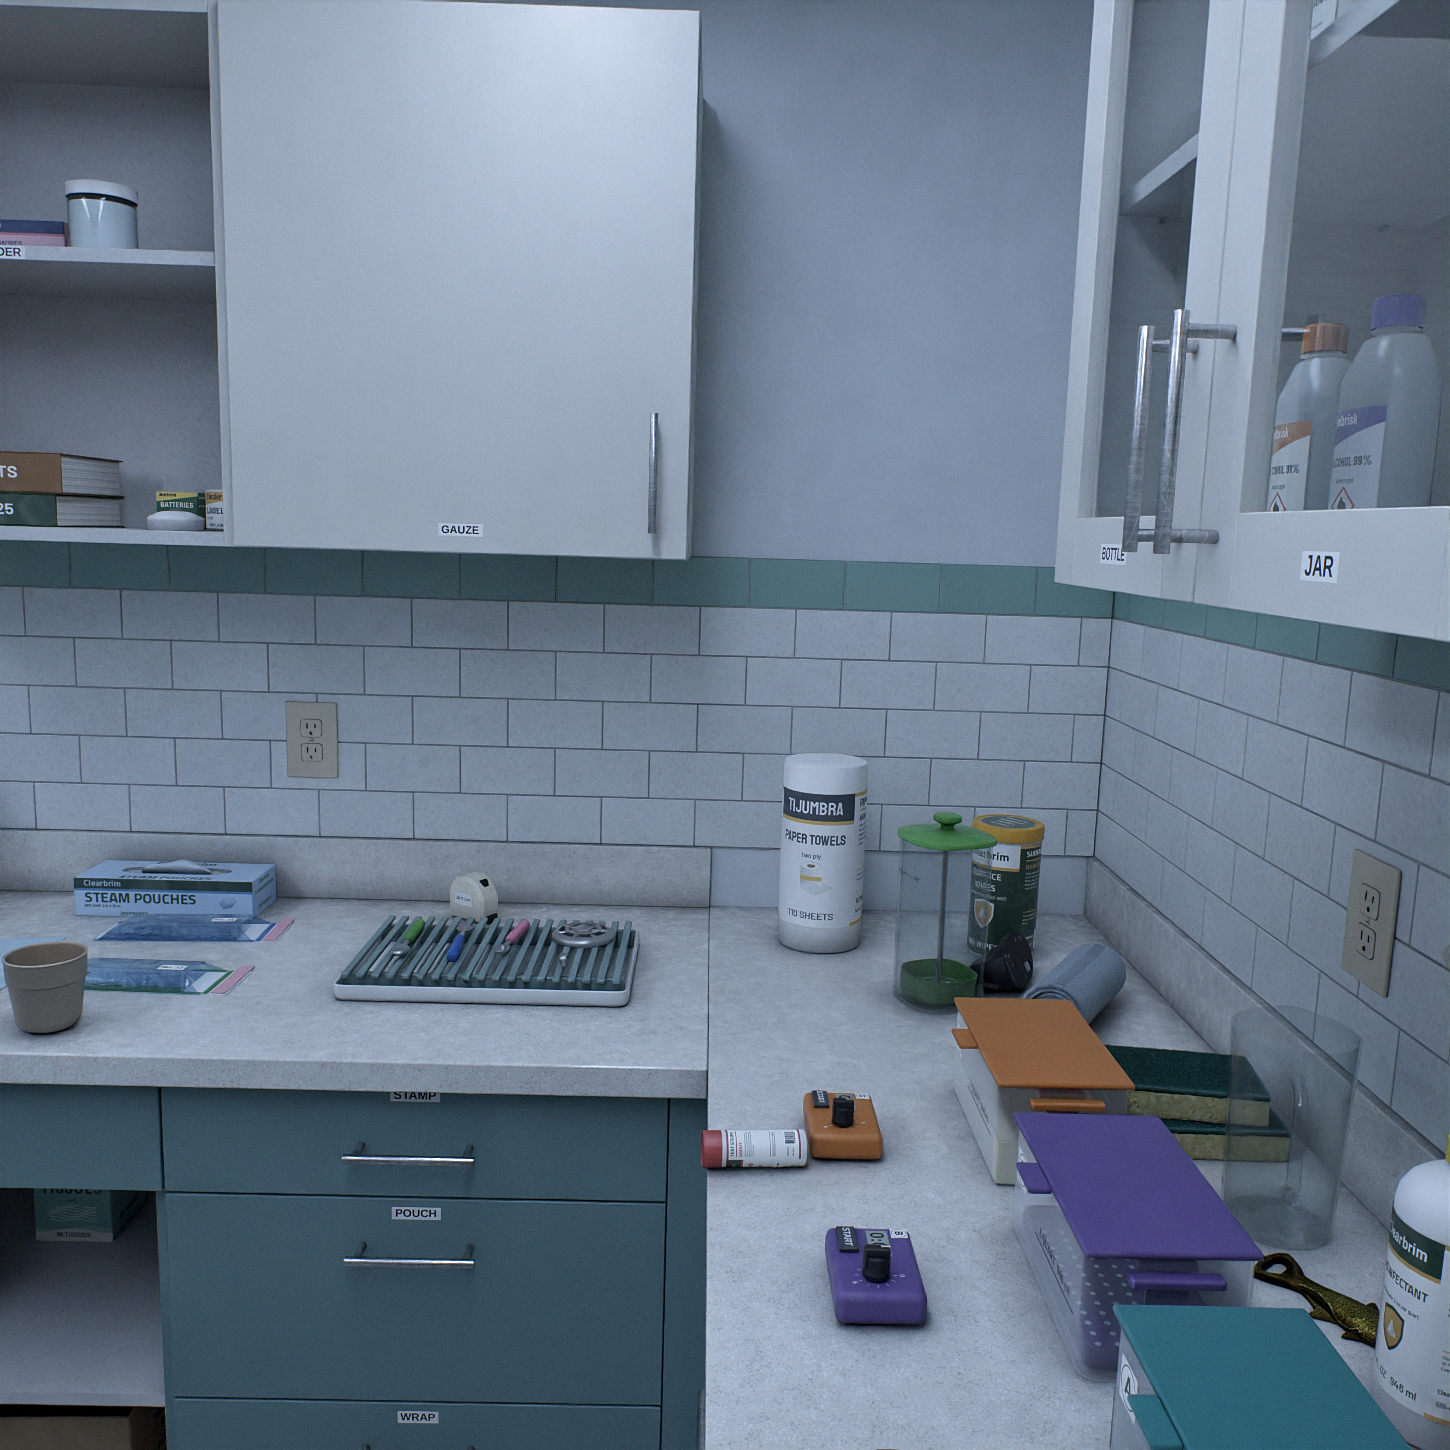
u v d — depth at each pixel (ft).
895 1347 3.134
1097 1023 5.284
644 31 5.120
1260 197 2.492
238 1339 4.998
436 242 5.235
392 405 5.334
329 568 6.461
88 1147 4.864
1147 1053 4.437
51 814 6.640
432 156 5.183
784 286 6.296
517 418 5.350
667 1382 5.052
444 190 5.204
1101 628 6.563
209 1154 4.875
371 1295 4.976
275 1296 4.971
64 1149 4.864
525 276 5.261
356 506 5.397
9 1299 5.730
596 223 5.232
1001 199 6.246
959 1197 3.856
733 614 6.526
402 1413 5.056
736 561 6.484
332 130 5.162
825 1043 4.991
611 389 5.336
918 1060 4.856
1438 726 3.613
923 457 6.435
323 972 5.603
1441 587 1.842
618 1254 4.963
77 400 6.290
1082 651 6.580
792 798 6.007
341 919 6.352
